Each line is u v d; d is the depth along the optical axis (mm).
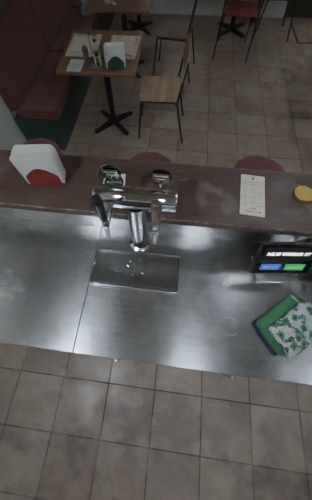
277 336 916
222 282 1059
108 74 1983
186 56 2107
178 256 1090
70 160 1089
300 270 987
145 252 1128
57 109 2270
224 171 1044
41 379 1706
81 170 1063
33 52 2406
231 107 2884
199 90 3032
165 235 1164
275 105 2883
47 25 2601
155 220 686
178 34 2753
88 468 1494
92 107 2937
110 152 2615
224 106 2894
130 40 2179
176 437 1551
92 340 969
